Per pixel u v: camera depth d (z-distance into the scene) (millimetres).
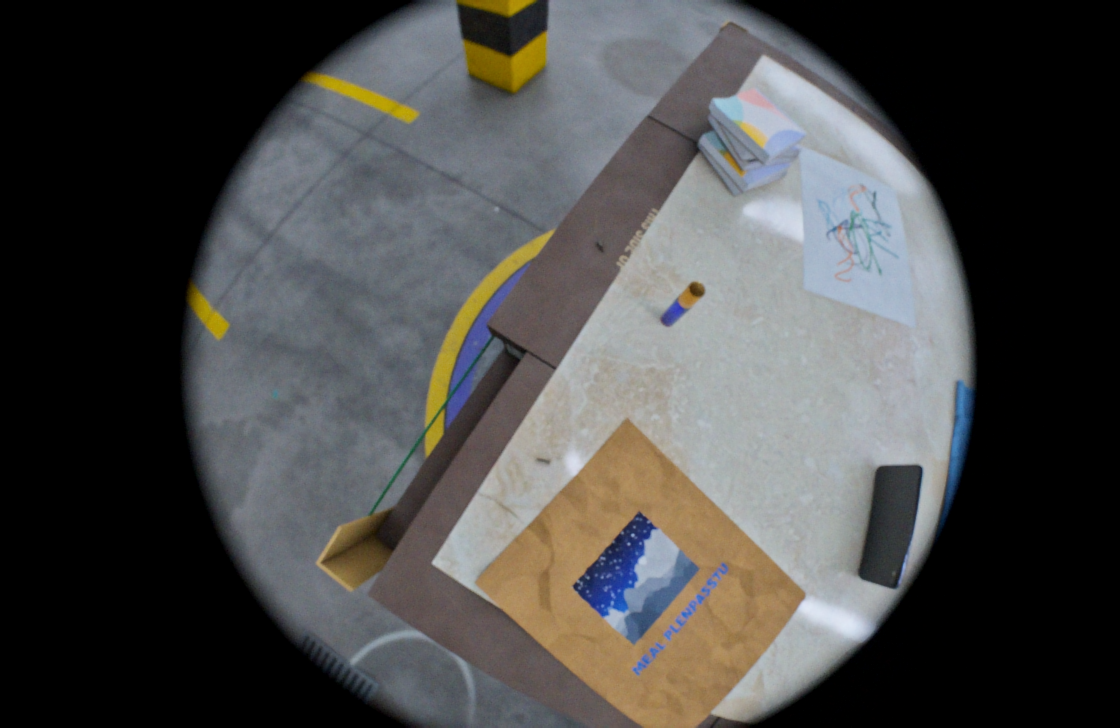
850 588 369
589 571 351
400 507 462
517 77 1550
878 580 337
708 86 535
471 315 1332
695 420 400
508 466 369
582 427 386
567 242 438
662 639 341
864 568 365
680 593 353
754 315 438
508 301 413
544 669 325
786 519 382
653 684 328
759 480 390
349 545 381
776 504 386
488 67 1529
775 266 459
